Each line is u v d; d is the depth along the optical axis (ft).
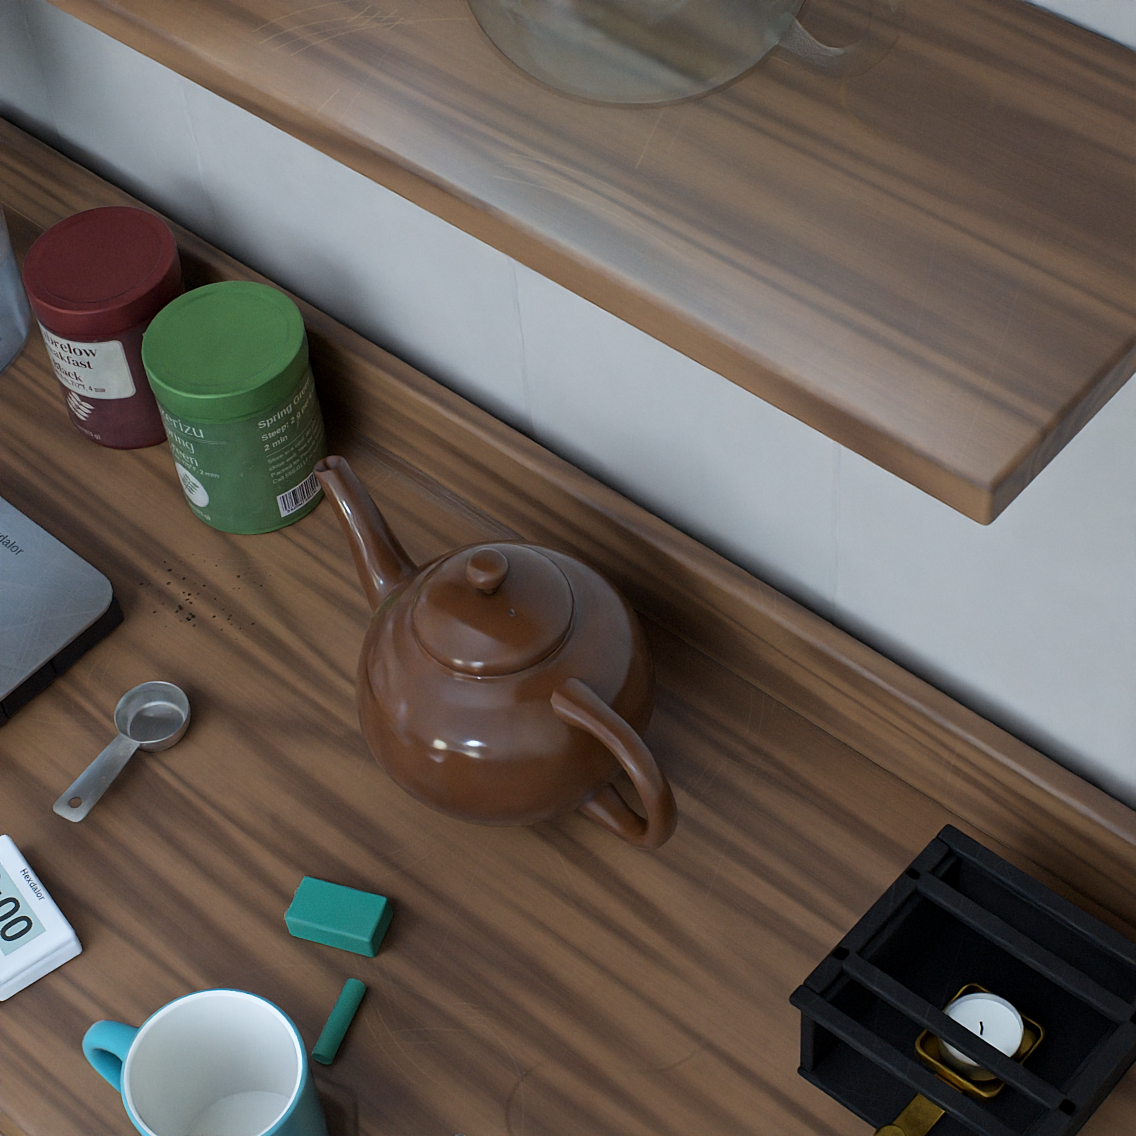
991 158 2.424
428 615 3.535
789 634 3.711
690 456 3.771
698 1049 3.482
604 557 3.981
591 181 2.442
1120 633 3.262
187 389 3.928
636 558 3.904
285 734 3.916
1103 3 2.528
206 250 4.373
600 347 3.749
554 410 3.985
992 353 2.240
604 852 3.722
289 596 4.110
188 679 4.006
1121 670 3.316
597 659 3.556
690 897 3.656
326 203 4.076
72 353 4.174
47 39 4.435
